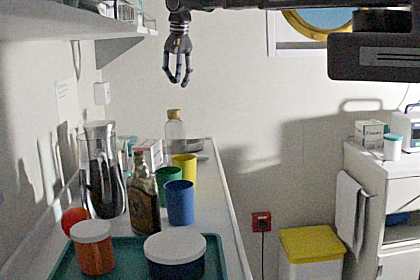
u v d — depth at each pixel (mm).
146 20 1571
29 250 753
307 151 1768
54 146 1008
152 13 1586
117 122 1676
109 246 718
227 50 1643
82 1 603
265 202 1808
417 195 1367
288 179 1791
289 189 1802
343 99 1726
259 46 1648
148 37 1607
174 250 683
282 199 1811
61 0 491
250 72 1670
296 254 1549
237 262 758
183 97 1674
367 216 1525
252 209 1811
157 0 1575
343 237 1604
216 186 1172
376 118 1758
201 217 968
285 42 1736
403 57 640
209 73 1659
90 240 683
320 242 1627
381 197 1396
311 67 1684
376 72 667
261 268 1888
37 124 893
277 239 1857
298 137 1750
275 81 1687
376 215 1440
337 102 1727
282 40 1733
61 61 1092
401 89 1736
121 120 1676
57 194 1003
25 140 816
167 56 1198
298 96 1708
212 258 771
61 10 352
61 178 1048
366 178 1531
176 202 902
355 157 1639
